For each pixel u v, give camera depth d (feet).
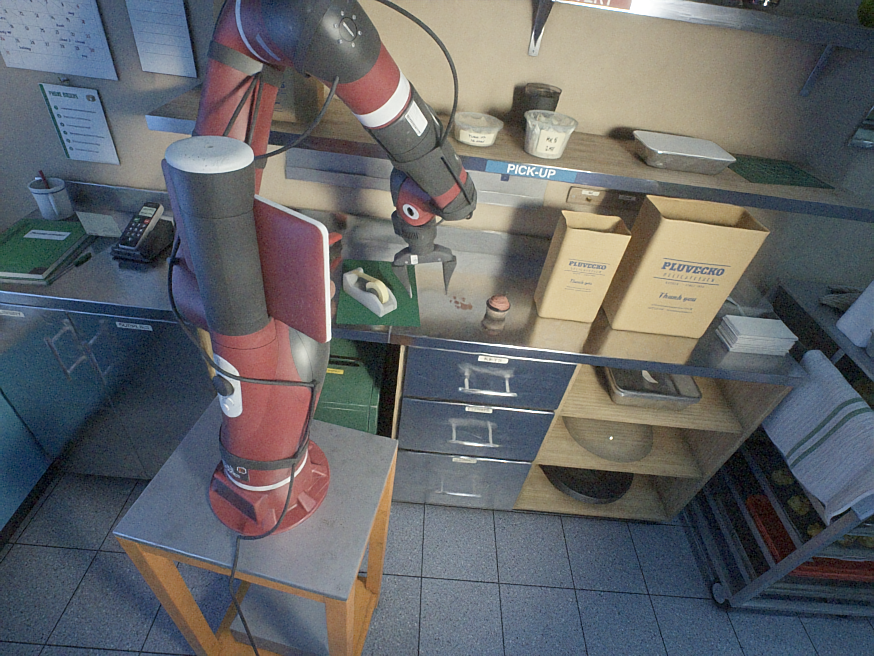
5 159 4.391
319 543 2.549
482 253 4.862
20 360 4.060
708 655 4.876
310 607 4.057
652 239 3.561
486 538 5.570
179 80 3.911
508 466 4.887
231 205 1.539
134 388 4.256
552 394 4.151
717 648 4.938
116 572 4.813
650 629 5.006
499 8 3.527
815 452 3.901
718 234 3.481
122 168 4.419
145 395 4.314
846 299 4.397
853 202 3.523
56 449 4.923
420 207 3.057
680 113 3.970
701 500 6.333
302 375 2.173
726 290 3.811
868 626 5.294
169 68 3.828
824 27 2.722
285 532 2.572
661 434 5.464
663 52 3.682
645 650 4.844
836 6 3.454
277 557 2.466
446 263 3.597
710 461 4.979
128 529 2.483
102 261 3.995
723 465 5.363
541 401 4.215
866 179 4.287
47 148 4.313
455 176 2.532
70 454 4.975
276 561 2.450
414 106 2.144
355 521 2.668
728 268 3.683
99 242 4.204
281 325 2.131
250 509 2.490
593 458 5.082
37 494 5.254
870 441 3.445
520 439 4.584
